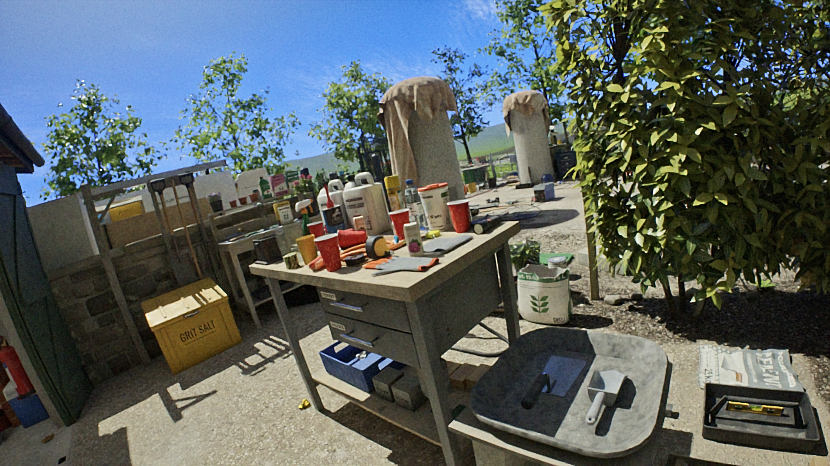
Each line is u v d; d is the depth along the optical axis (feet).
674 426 3.378
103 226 8.817
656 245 4.833
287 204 10.711
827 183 3.101
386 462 4.113
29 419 5.298
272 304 11.919
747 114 3.732
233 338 8.777
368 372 4.689
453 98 17.669
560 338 3.458
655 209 4.755
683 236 4.451
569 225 13.834
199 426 5.343
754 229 3.906
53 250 7.566
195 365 7.933
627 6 4.557
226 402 6.074
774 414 2.796
